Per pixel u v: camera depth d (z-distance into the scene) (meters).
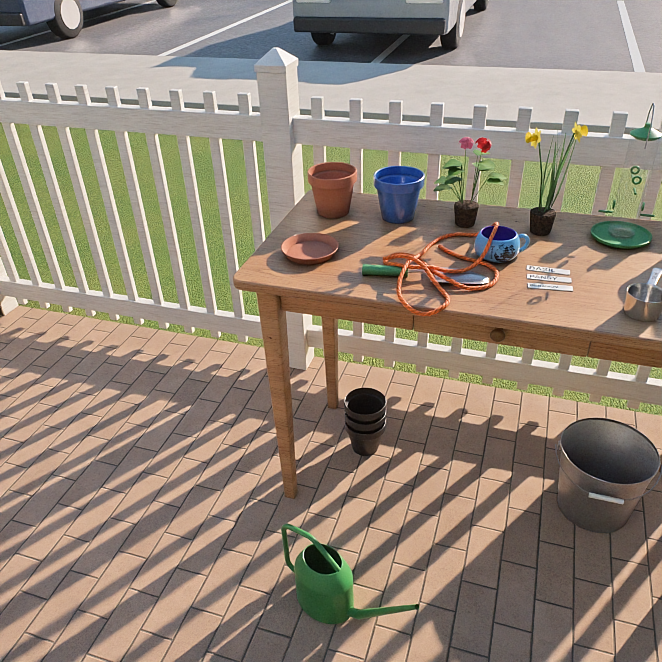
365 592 1.780
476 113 1.870
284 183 2.158
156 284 2.659
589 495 1.787
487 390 2.464
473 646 1.642
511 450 2.201
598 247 1.625
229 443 2.281
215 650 1.660
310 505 2.038
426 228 1.752
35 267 2.855
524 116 1.832
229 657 1.643
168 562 1.884
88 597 1.800
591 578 1.789
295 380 2.559
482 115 1.868
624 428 1.937
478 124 1.885
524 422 2.312
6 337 2.891
